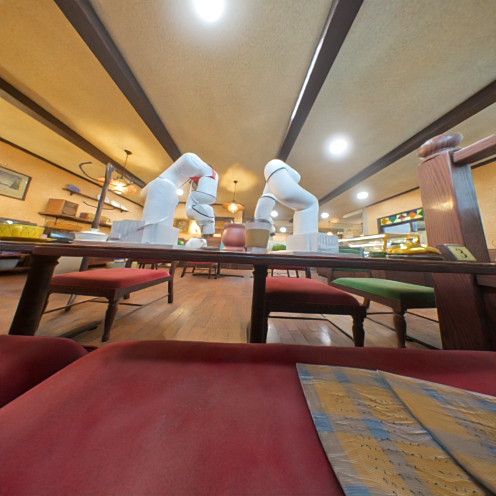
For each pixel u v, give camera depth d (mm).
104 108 1299
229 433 108
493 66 907
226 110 1266
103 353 184
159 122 1371
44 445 97
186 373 159
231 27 798
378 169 1864
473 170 1840
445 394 139
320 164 1948
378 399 135
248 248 287
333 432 107
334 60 854
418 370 179
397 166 1917
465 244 344
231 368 168
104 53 867
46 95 1209
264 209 547
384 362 190
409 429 112
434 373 176
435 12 721
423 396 136
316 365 173
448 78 976
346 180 2321
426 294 707
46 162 2133
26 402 123
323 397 134
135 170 2310
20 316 455
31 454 93
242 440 104
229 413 121
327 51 817
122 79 997
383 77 987
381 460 94
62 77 1074
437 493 82
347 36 812
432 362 194
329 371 165
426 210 421
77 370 157
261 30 804
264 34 818
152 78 1054
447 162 385
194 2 723
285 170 396
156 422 113
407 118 1264
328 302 563
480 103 1044
